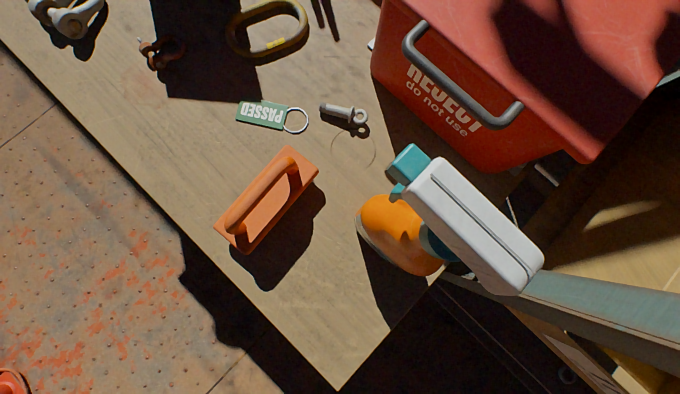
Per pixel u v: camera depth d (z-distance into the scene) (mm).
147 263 1192
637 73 253
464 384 1157
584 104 246
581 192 386
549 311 256
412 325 1187
